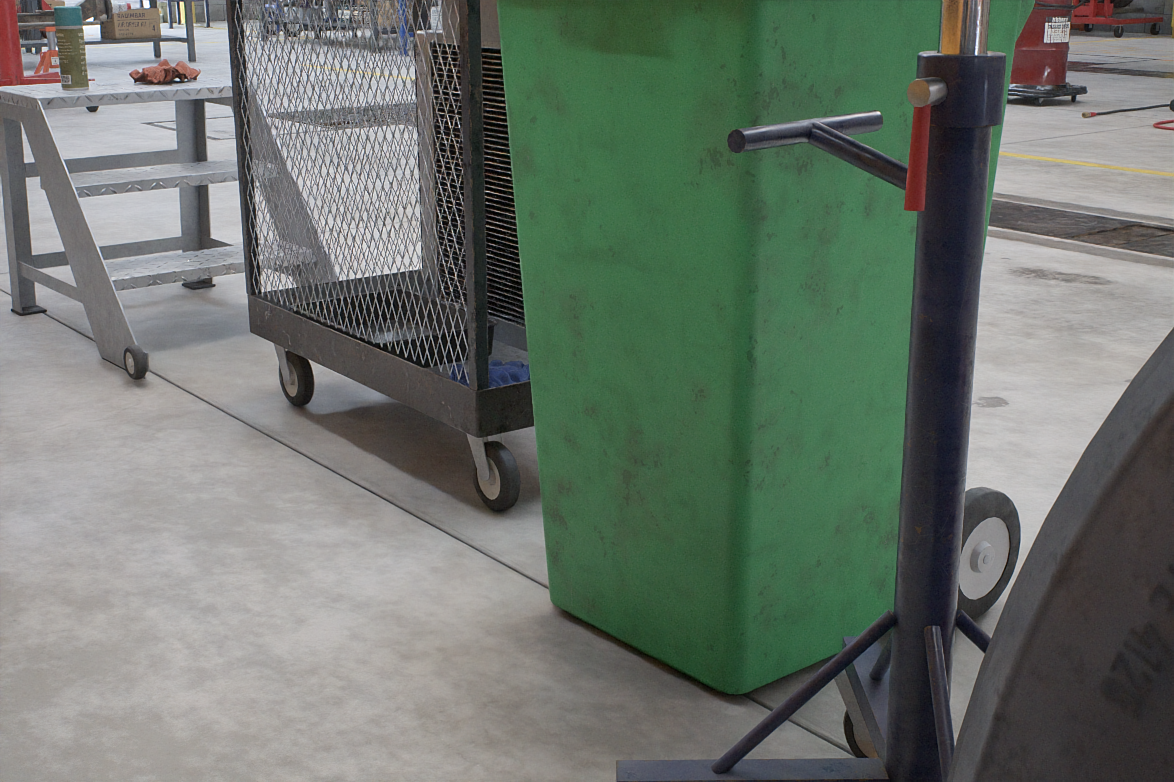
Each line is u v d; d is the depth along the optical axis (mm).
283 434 3060
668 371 1902
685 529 1950
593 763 1830
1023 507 2651
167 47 14467
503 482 2584
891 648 1484
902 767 1492
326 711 1956
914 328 1379
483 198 2447
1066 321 3943
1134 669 699
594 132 1904
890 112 1840
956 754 819
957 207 1326
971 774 786
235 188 6135
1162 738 686
